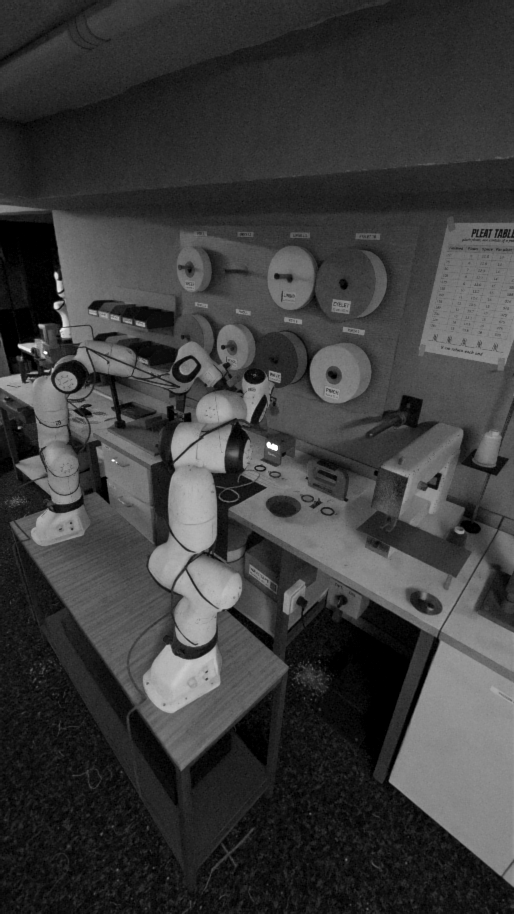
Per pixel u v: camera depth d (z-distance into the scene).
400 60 0.946
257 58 1.168
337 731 1.696
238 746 1.501
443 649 1.133
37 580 2.389
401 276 1.462
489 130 0.880
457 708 1.164
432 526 1.430
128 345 2.497
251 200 1.808
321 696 1.840
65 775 1.521
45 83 1.536
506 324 1.322
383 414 1.691
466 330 1.404
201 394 2.467
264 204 1.772
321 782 1.539
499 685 1.052
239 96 1.241
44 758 1.568
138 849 1.344
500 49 0.829
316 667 1.968
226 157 1.340
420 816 1.459
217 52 1.226
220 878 1.291
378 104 1.003
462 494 1.595
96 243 2.697
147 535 2.148
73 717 1.708
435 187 1.260
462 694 1.138
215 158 1.370
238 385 2.231
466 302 1.378
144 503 2.068
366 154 1.057
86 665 1.734
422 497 1.485
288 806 1.467
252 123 1.241
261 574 1.922
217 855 1.340
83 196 1.989
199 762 1.359
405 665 2.000
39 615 1.931
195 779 1.366
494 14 0.819
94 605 1.326
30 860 1.308
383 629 2.090
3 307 5.189
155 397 2.808
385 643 2.096
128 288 2.587
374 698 1.702
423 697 1.236
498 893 1.290
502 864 1.236
